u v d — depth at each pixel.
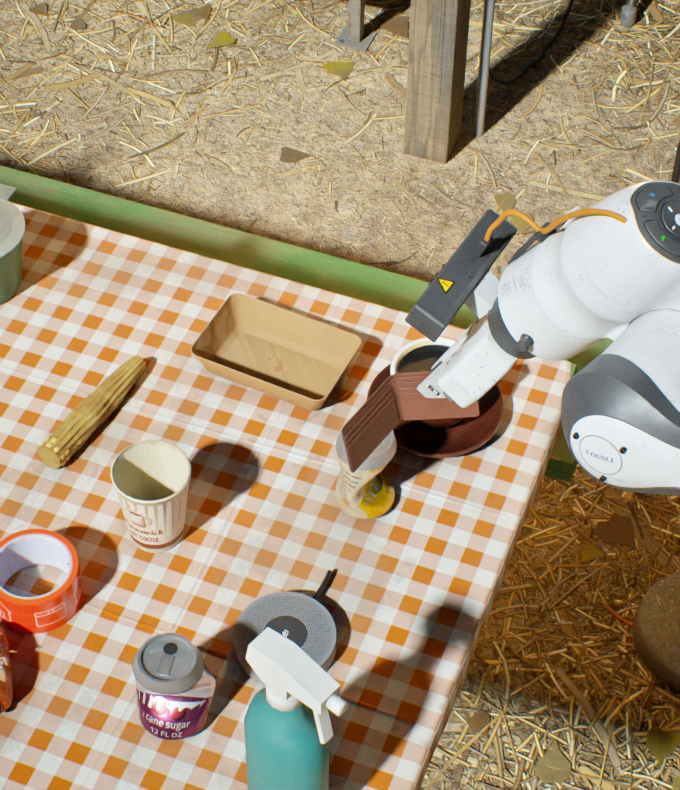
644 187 1.248
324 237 3.279
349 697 1.718
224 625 1.775
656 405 1.206
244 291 2.098
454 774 2.520
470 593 1.805
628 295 1.258
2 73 3.607
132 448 1.806
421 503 1.884
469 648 1.763
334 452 1.931
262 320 2.041
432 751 1.706
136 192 3.360
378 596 1.801
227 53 3.656
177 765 1.666
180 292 2.096
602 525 2.824
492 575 1.820
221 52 3.658
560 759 2.534
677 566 2.774
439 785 2.508
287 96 3.560
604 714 2.589
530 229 3.299
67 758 1.669
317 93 3.568
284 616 1.757
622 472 1.233
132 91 3.568
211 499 1.885
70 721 1.697
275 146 3.454
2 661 1.699
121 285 2.103
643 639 2.644
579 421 1.234
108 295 2.092
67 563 1.761
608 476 1.244
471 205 3.343
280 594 1.776
